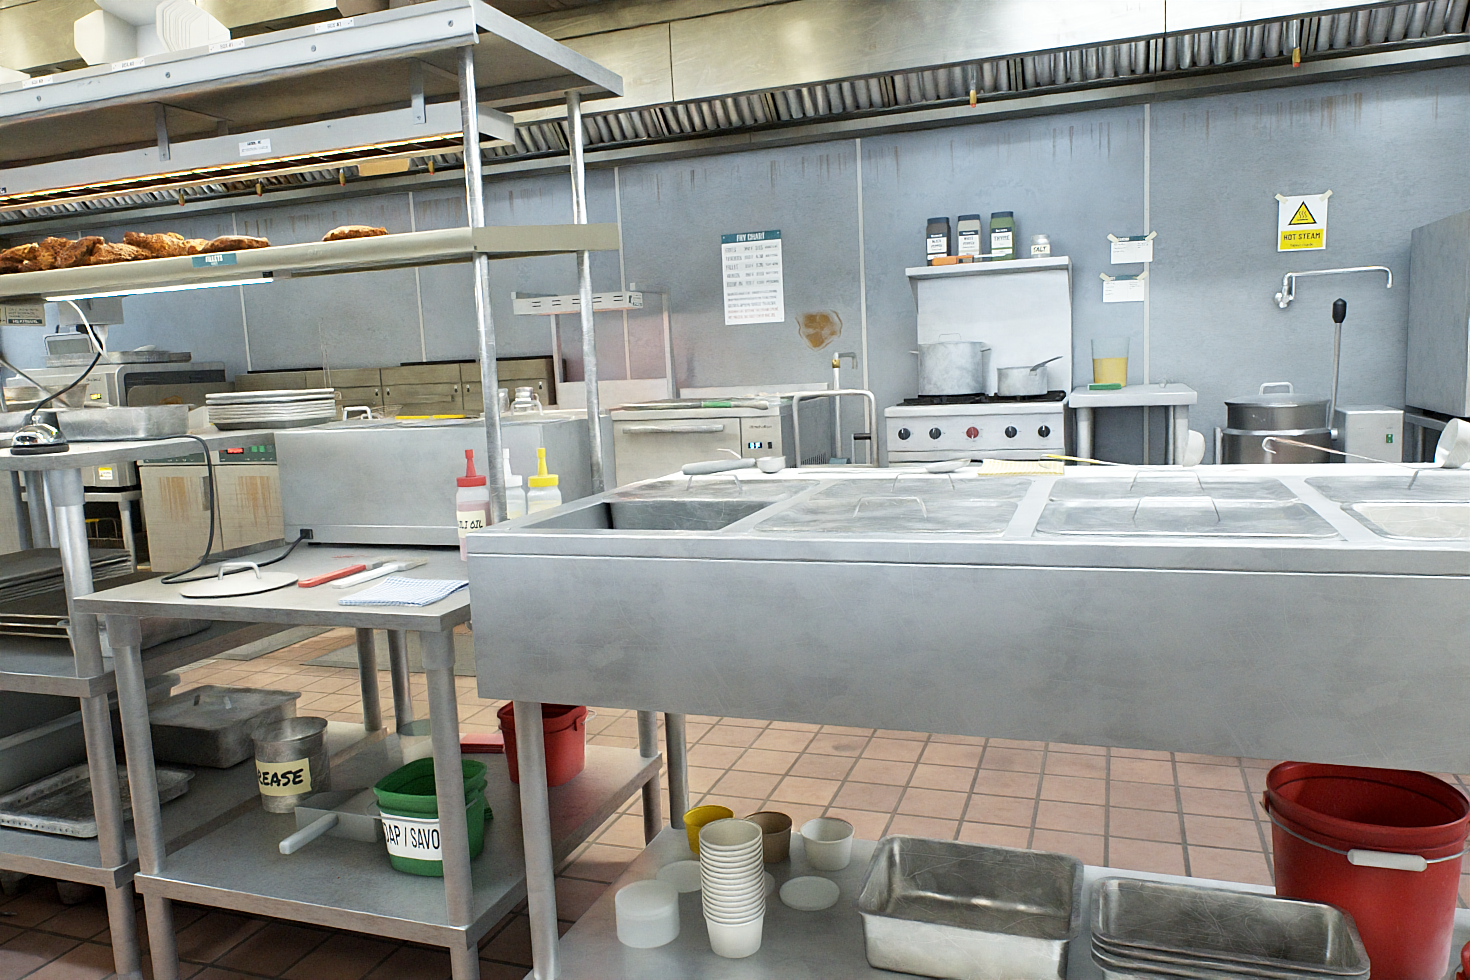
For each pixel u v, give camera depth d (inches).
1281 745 44.90
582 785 83.47
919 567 49.22
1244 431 144.95
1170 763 106.68
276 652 166.86
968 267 158.00
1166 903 58.01
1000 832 93.31
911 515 56.10
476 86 79.76
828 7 135.46
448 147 77.36
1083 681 47.36
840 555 50.46
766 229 182.48
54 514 109.32
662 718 127.37
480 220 66.72
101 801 72.25
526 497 76.90
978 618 48.60
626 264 192.35
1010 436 140.78
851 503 61.23
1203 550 44.90
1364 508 52.52
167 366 204.23
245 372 226.03
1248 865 85.45
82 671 71.05
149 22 78.45
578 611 55.85
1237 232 157.79
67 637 80.44
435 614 59.16
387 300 211.14
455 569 72.35
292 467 83.91
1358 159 151.24
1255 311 158.41
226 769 90.58
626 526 68.17
